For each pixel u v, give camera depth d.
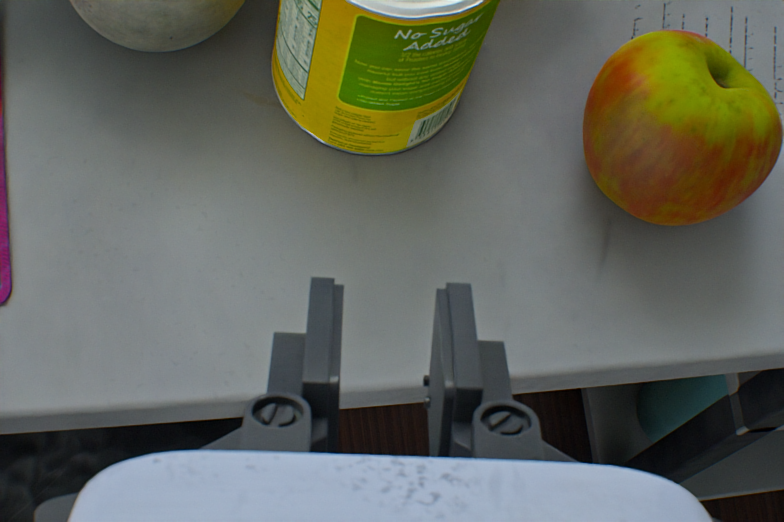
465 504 0.190
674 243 0.499
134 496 0.189
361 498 0.190
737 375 0.822
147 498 0.189
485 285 0.480
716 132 0.443
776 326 0.493
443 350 0.249
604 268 0.490
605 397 1.123
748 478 1.116
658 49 0.455
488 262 0.484
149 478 0.192
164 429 0.731
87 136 0.478
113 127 0.481
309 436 0.226
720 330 0.489
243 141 0.487
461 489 0.194
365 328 0.467
